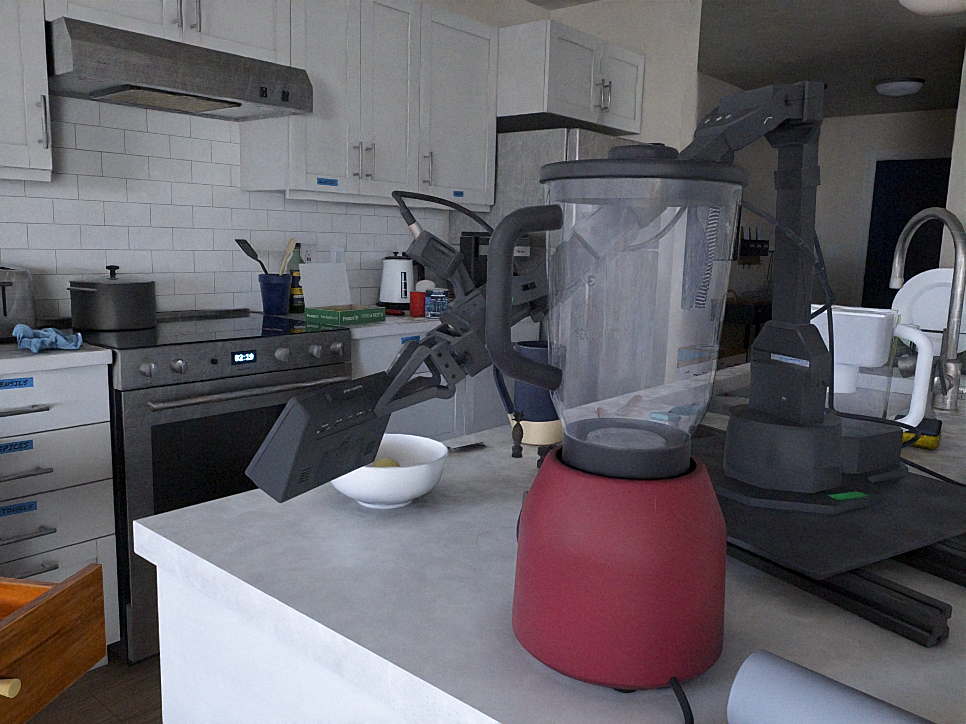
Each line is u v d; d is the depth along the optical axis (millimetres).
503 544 801
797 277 861
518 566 592
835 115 7180
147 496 2076
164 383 2078
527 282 752
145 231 2645
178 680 830
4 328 2023
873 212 7142
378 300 3481
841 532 763
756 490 857
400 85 3018
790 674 475
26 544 1908
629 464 542
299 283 2992
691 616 536
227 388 2219
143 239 2643
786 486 859
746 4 3951
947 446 1259
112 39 2075
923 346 1090
